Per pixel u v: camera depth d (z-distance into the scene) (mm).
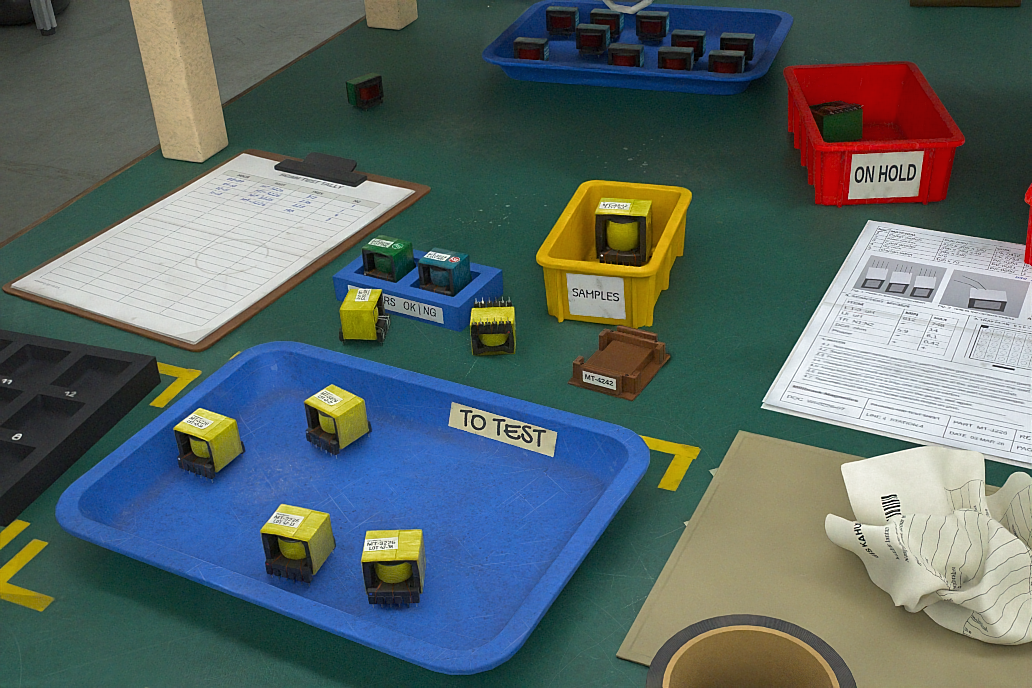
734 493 801
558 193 1188
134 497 824
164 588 760
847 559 745
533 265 1073
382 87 1397
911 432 845
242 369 910
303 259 1094
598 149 1268
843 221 1108
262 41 3969
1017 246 1050
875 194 1125
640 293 959
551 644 704
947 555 696
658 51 1393
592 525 740
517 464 839
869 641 689
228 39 4005
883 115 1273
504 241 1113
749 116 1317
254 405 913
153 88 1267
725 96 1368
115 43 4035
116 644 722
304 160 1261
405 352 968
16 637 732
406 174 1244
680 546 762
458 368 945
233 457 845
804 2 1620
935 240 1067
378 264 1028
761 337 957
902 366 912
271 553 751
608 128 1312
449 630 714
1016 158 1196
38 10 4111
